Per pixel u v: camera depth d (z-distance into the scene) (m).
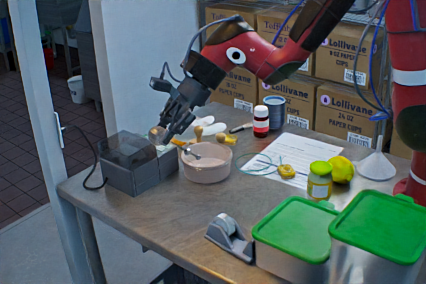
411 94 0.926
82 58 3.814
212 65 1.132
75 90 4.192
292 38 1.089
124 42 2.966
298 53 1.093
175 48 3.336
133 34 3.003
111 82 2.980
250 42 1.120
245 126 1.691
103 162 1.389
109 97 3.048
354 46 2.727
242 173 1.451
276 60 1.113
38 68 1.286
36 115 1.336
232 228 1.142
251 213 1.276
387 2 0.836
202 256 1.136
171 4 3.180
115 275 2.346
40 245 2.559
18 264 2.419
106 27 2.822
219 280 1.078
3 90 4.686
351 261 1.089
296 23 1.086
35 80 1.290
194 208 1.308
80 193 1.391
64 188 1.417
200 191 1.378
